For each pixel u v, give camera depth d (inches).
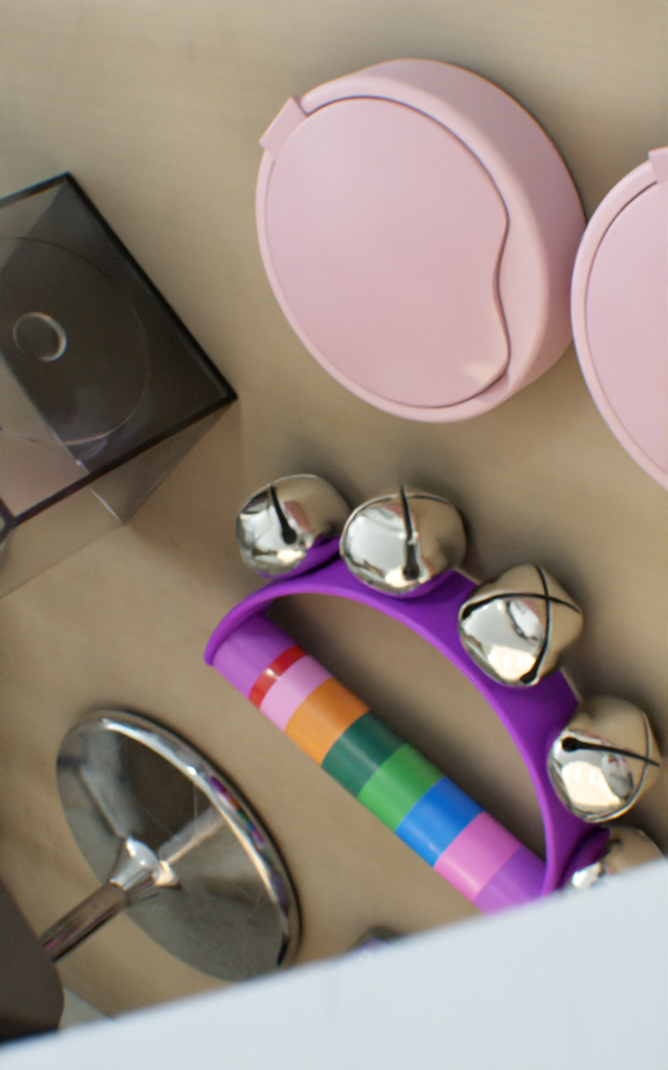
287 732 15.57
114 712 19.29
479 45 11.36
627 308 10.64
